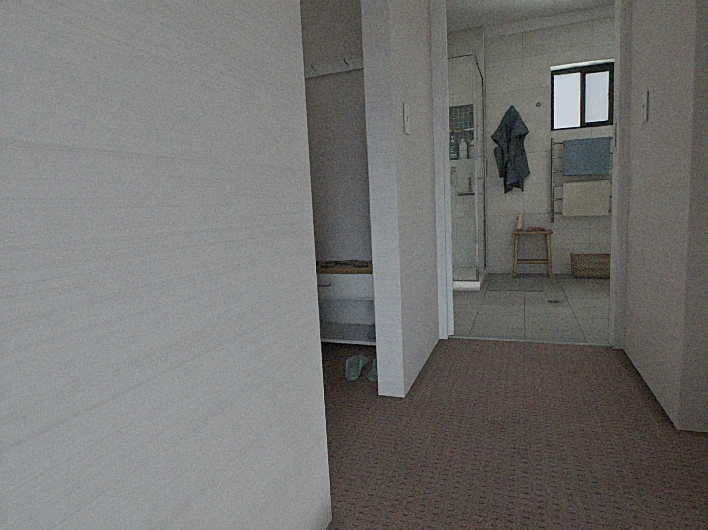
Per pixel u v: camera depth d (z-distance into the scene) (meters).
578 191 4.108
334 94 2.510
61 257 0.443
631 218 1.994
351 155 2.525
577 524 1.013
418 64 1.992
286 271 0.871
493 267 4.595
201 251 0.639
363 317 2.614
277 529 0.836
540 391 1.733
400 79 1.694
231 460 0.704
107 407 0.492
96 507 0.477
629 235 2.033
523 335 2.461
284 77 0.863
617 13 2.023
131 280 0.524
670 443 1.318
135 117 0.529
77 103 0.458
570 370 1.926
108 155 0.494
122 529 0.509
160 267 0.566
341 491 1.182
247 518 0.744
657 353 1.609
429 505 1.108
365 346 2.414
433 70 2.288
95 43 0.477
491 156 4.451
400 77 1.694
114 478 0.500
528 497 1.117
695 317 1.336
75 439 0.456
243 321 0.736
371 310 2.590
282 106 0.856
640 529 0.984
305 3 2.496
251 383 0.757
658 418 1.470
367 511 1.098
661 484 1.134
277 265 0.839
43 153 0.425
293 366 0.897
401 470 1.263
